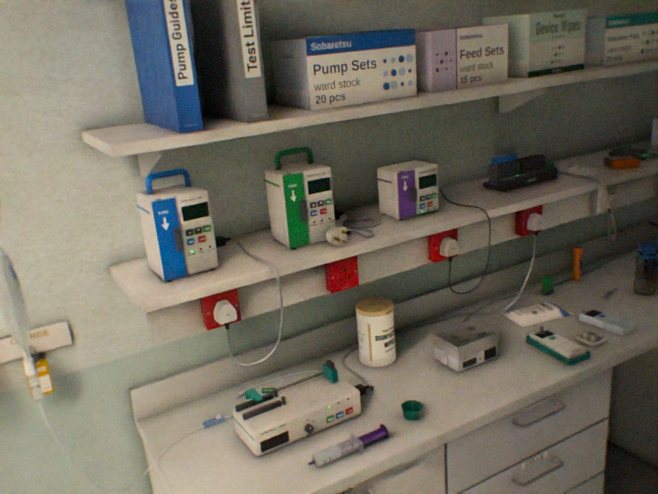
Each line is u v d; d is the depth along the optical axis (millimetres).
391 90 1619
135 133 1394
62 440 1670
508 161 2010
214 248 1506
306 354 1964
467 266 2239
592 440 1950
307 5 1712
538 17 1814
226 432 1654
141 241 1645
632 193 2185
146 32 1384
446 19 1944
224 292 1481
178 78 1313
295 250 1615
